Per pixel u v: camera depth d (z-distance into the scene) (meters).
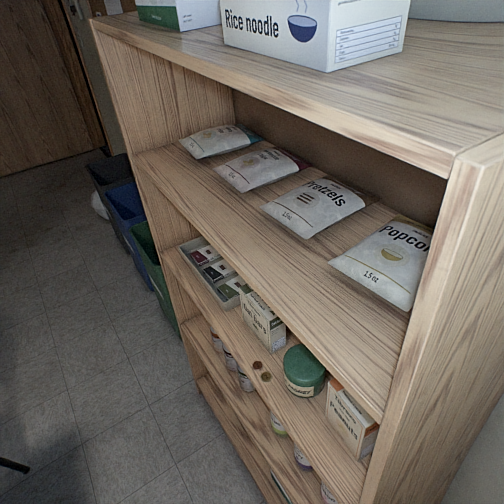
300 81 0.368
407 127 0.266
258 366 0.880
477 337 0.399
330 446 0.734
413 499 0.734
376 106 0.301
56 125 3.761
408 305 0.521
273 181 0.833
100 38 0.862
